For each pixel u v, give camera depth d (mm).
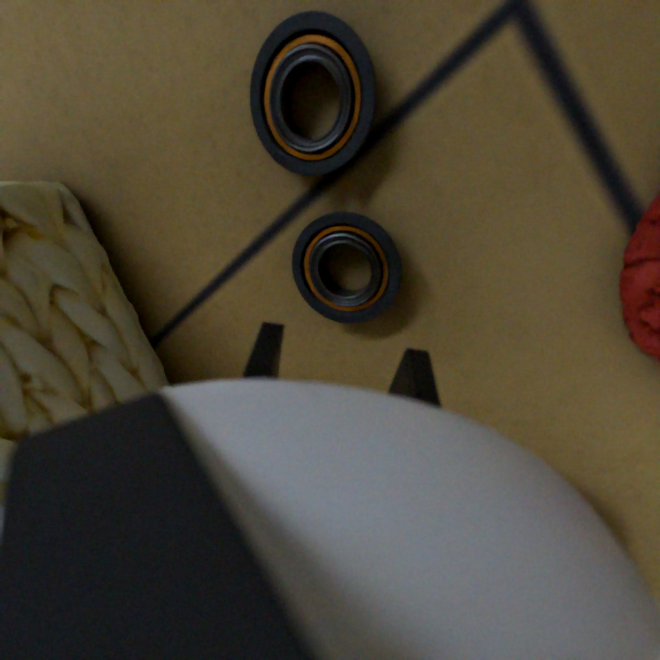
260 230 118
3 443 108
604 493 114
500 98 80
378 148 94
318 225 102
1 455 107
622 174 78
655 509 110
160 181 124
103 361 138
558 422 109
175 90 107
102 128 123
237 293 133
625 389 98
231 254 126
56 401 123
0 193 115
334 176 101
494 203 90
